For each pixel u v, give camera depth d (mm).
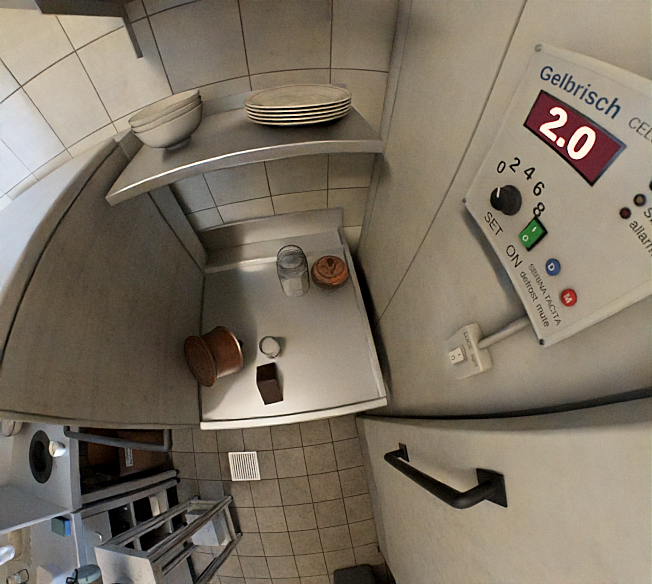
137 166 314
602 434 79
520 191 166
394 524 655
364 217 860
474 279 326
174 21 191
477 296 325
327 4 225
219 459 1246
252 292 779
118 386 305
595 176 83
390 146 507
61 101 206
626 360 94
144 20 164
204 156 300
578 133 82
